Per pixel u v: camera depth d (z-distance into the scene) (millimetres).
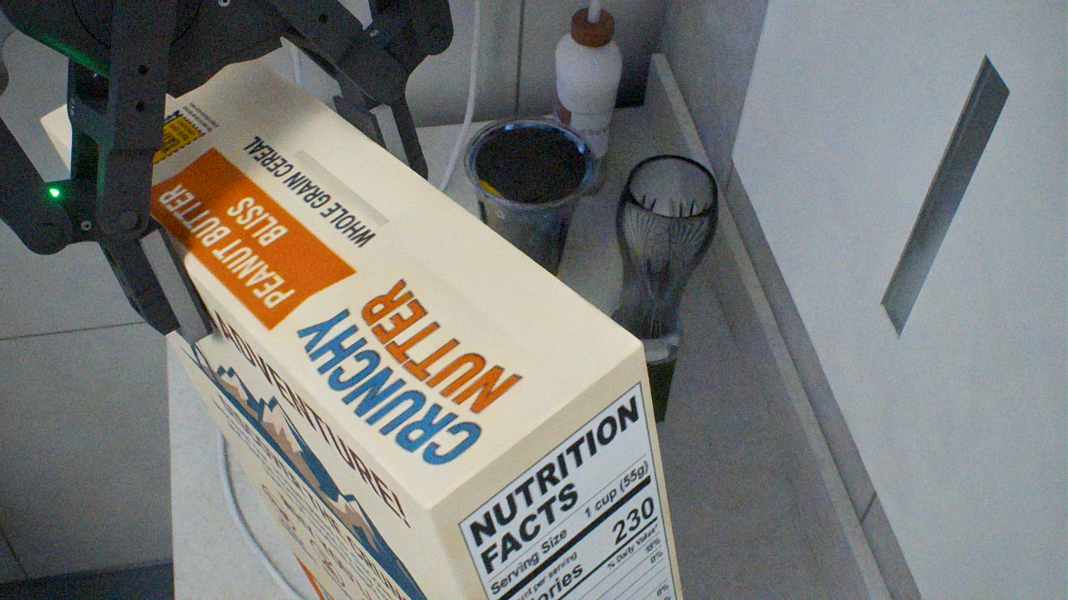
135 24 293
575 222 1068
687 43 1056
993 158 353
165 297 338
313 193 344
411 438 283
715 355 986
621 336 293
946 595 414
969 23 356
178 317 340
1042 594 356
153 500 1544
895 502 443
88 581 1653
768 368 927
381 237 328
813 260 488
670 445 931
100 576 1646
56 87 1044
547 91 1157
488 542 292
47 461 1439
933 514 415
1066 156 319
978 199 363
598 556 330
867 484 810
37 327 1263
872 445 456
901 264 419
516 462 282
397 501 290
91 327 1280
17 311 1240
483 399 287
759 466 923
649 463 322
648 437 315
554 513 304
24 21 288
